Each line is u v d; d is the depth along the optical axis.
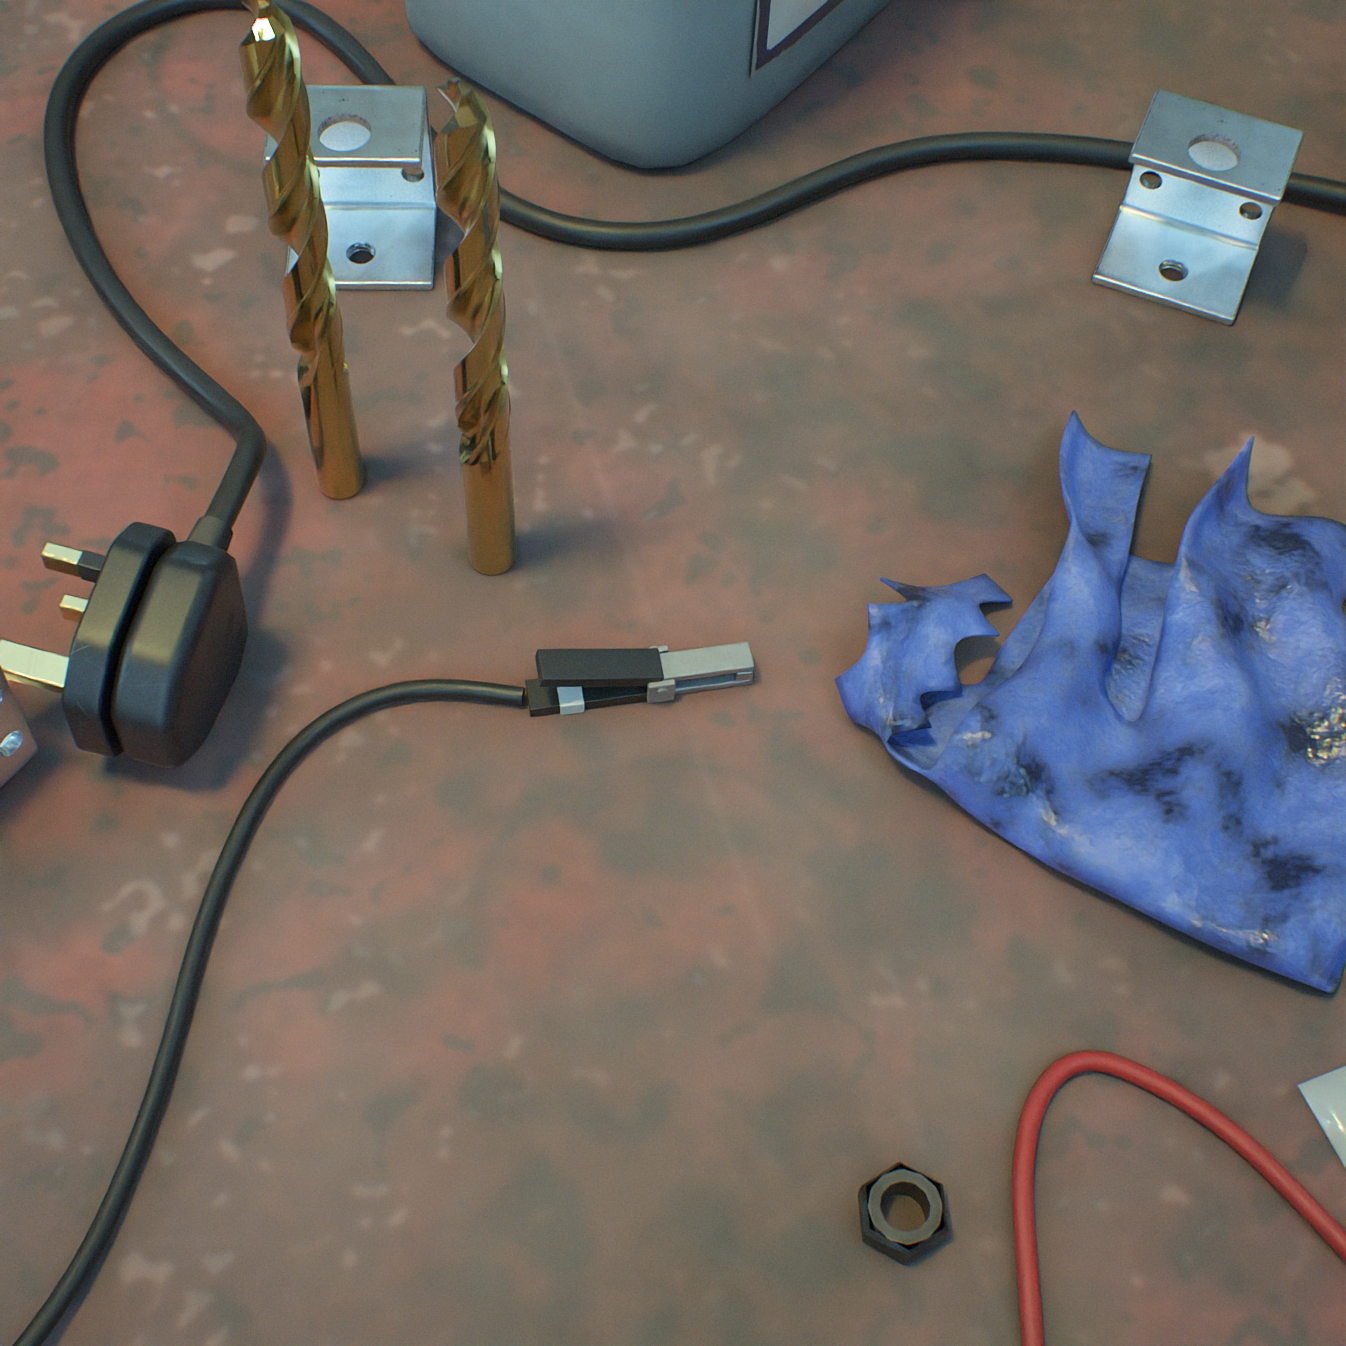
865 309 0.547
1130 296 0.552
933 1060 0.431
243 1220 0.408
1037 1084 0.425
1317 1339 0.402
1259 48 0.609
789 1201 0.414
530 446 0.518
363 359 0.532
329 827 0.457
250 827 0.453
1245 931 0.435
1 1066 0.424
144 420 0.519
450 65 0.591
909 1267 0.407
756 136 0.582
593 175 0.571
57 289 0.542
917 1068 0.430
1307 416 0.531
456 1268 0.404
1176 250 0.558
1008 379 0.535
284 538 0.500
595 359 0.535
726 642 0.487
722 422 0.524
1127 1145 0.422
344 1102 0.422
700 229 0.553
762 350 0.538
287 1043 0.429
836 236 0.561
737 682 0.479
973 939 0.447
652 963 0.441
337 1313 0.399
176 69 0.590
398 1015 0.433
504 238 0.557
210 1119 0.420
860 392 0.531
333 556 0.498
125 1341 0.395
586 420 0.523
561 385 0.529
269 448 0.515
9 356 0.529
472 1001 0.435
